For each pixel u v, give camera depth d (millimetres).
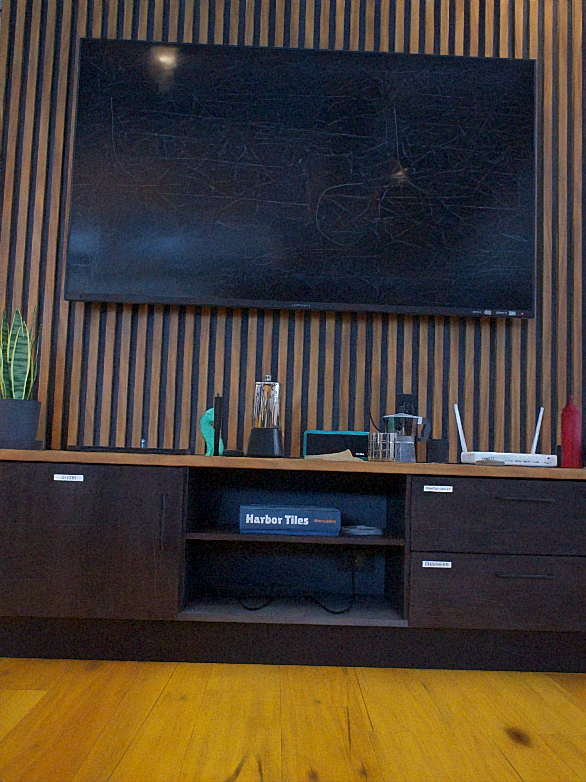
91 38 2284
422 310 2239
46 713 1529
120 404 2282
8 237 2317
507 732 1511
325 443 2092
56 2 2388
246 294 2228
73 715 1523
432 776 1289
